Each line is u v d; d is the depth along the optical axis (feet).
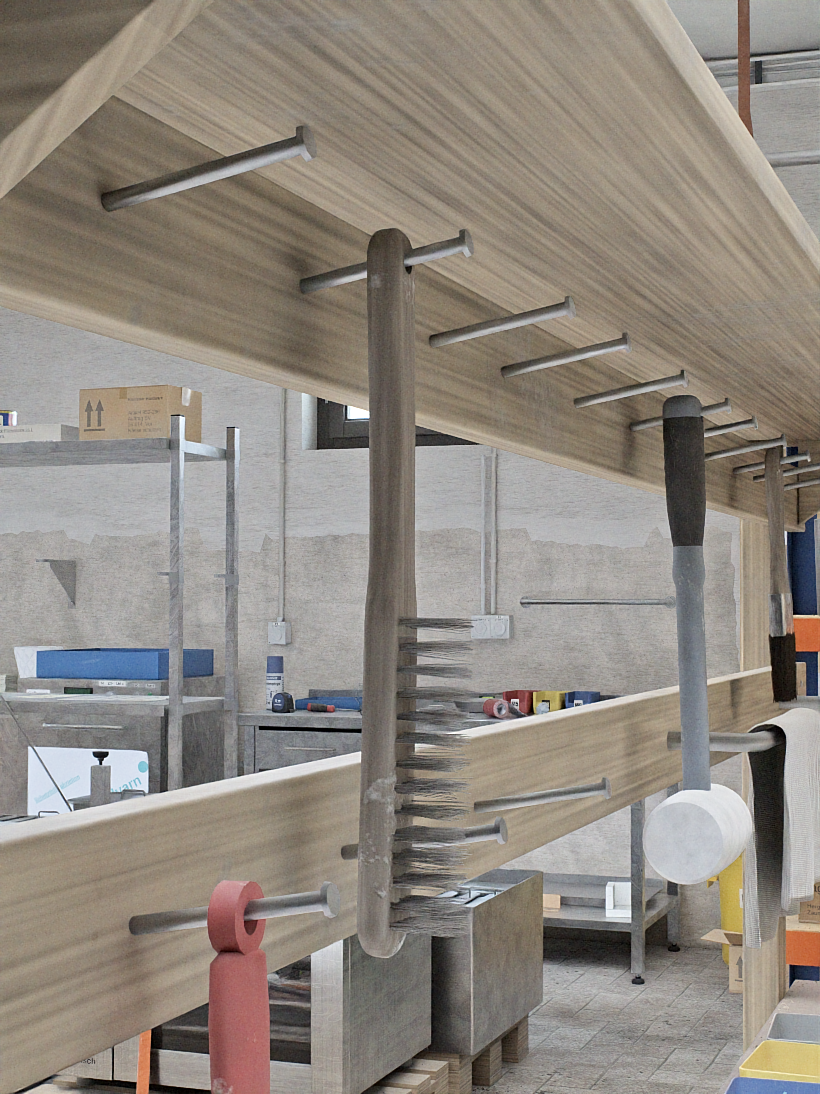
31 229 1.599
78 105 1.404
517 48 1.912
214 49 1.918
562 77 2.017
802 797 4.434
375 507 2.100
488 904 14.256
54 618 23.892
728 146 2.324
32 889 1.589
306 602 22.596
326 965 12.060
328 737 19.929
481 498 21.721
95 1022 1.691
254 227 2.049
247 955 1.705
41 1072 1.599
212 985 1.678
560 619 21.410
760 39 20.233
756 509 5.515
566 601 21.127
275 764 20.146
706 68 2.166
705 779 3.765
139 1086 12.429
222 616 23.007
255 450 22.933
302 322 2.178
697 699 3.768
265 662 22.768
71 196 1.666
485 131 2.248
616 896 19.325
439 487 22.024
